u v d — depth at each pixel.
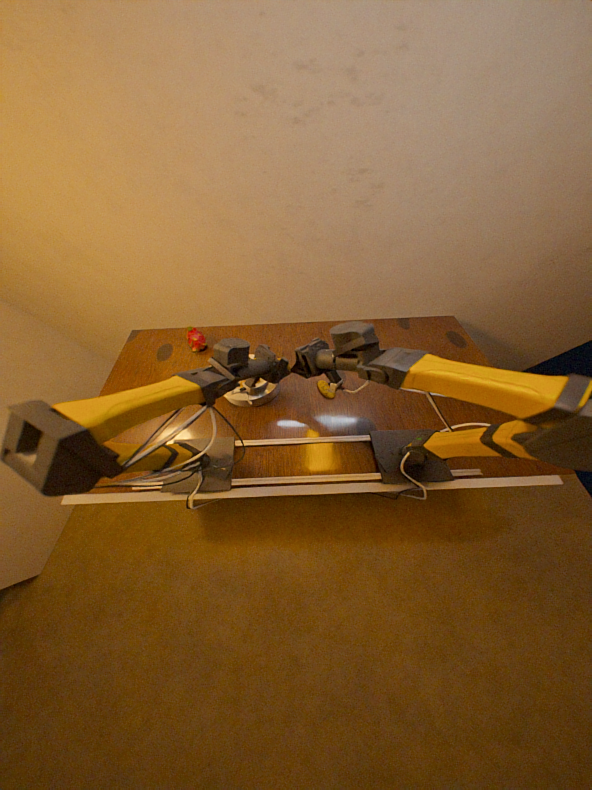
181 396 0.329
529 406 0.232
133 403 0.269
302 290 0.868
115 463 0.263
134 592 1.007
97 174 0.534
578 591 0.966
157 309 0.978
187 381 0.346
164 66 0.390
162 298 0.915
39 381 1.053
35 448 0.233
